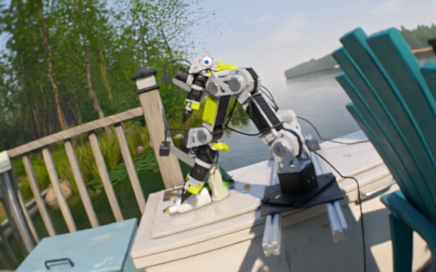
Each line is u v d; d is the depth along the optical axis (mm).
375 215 906
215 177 1037
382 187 845
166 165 1434
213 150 965
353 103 605
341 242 899
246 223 842
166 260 824
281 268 881
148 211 1158
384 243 924
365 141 1212
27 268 966
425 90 283
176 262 841
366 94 487
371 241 915
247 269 868
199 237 830
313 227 880
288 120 1260
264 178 1146
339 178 929
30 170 1381
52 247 1186
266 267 875
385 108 454
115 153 11494
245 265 866
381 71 367
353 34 365
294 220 857
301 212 858
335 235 579
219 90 847
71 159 1405
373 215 905
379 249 924
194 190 919
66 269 942
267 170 1239
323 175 881
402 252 711
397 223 701
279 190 842
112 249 1067
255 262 869
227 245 842
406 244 707
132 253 814
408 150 460
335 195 715
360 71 451
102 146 10944
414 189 555
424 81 282
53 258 1057
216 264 855
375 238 916
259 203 915
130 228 1255
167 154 917
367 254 919
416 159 440
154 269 835
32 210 6878
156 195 1360
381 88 403
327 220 883
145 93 1393
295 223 872
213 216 910
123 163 11324
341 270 911
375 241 917
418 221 539
